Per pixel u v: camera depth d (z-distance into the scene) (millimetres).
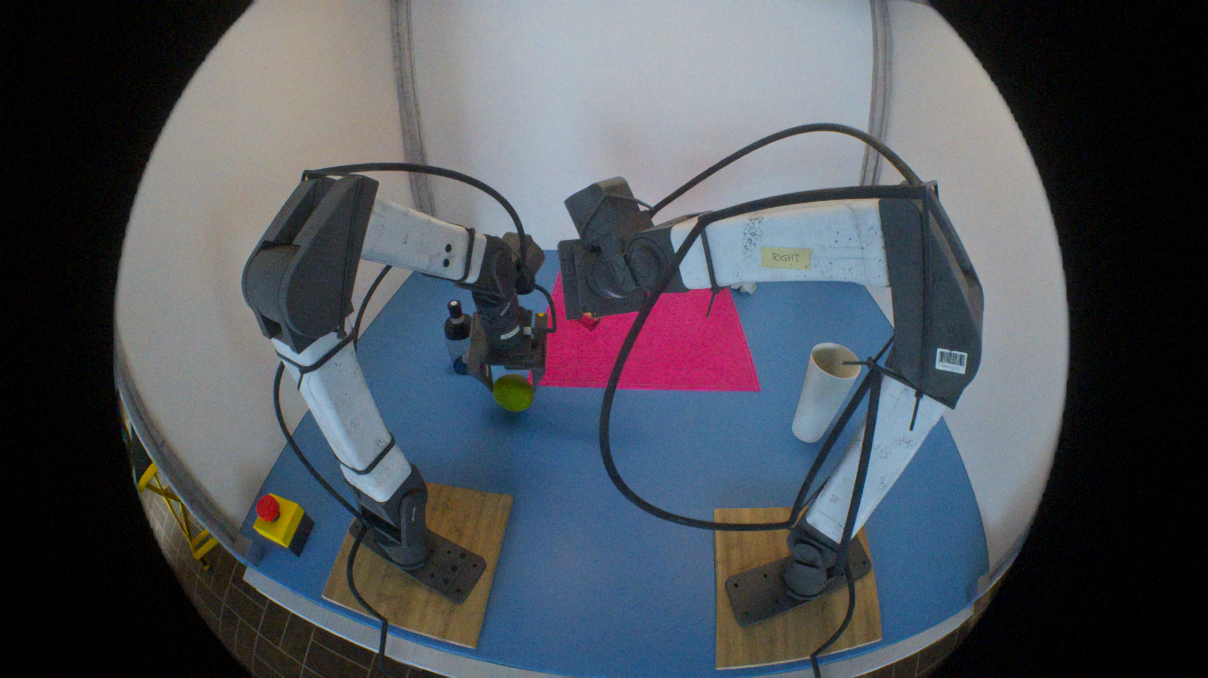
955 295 175
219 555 1127
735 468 599
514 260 541
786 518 511
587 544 516
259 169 512
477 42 839
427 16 791
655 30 792
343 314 288
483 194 1093
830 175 938
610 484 590
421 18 793
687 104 895
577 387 749
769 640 378
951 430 591
